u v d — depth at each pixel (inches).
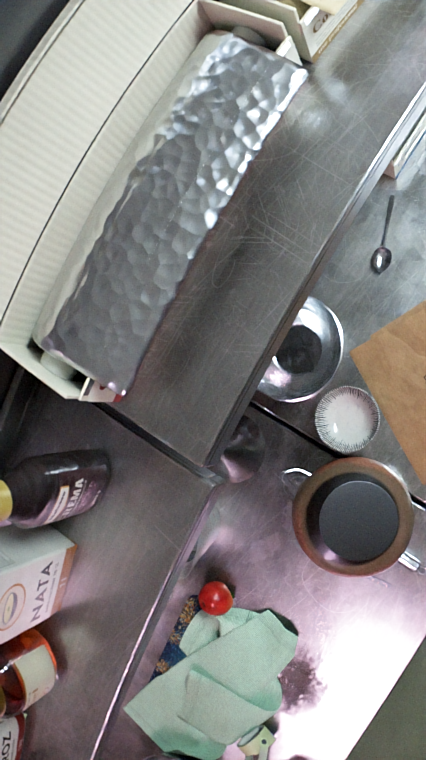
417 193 42.97
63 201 16.85
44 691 20.88
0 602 17.02
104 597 22.60
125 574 22.64
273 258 20.24
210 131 17.50
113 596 22.60
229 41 17.42
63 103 15.03
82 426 22.81
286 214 20.29
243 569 42.95
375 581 42.78
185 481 22.76
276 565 42.96
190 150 17.44
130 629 22.56
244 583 42.91
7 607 17.59
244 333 20.16
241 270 20.23
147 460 22.78
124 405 20.09
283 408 42.51
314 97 20.42
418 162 43.04
